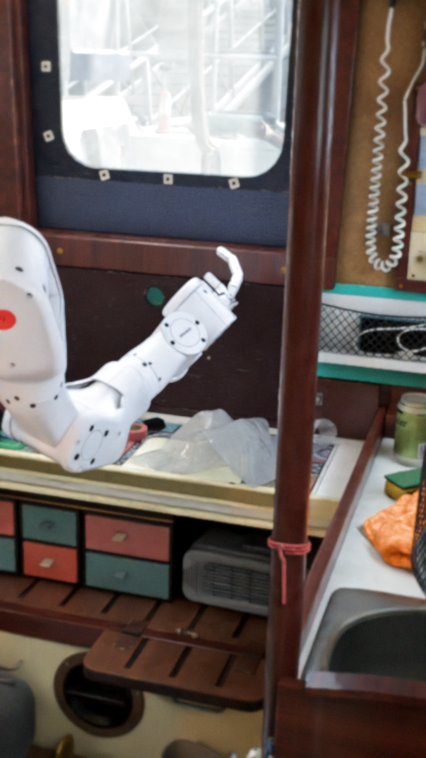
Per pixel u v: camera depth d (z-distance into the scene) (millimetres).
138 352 1529
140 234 1965
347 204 1801
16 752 1784
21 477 1783
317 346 916
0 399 1292
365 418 1890
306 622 1171
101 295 1969
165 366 1531
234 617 1850
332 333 1867
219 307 1629
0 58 1885
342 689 975
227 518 1682
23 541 1945
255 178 1870
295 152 862
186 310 1617
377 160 1741
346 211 1805
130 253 1920
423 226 1758
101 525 1880
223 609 1876
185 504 1706
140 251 1913
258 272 1859
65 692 1878
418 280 1787
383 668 1274
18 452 1762
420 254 1773
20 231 1210
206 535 1902
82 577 1940
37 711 1916
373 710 978
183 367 1596
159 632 1793
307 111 847
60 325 1237
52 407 1291
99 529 1884
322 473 1761
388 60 1712
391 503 1557
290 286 896
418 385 1852
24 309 1145
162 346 1543
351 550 1405
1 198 1967
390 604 1266
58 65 1914
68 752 1840
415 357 1800
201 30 1979
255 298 1883
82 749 1911
